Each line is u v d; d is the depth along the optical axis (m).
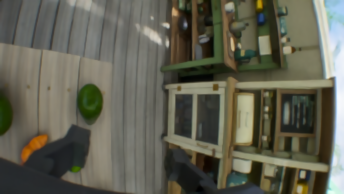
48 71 0.244
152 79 1.532
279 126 0.936
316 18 0.783
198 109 1.294
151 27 1.509
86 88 0.257
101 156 0.354
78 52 0.904
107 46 1.105
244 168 1.049
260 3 1.071
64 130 0.275
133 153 1.319
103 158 0.358
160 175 1.620
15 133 0.179
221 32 1.075
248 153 1.014
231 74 1.456
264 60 1.129
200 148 1.240
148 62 1.484
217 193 0.063
